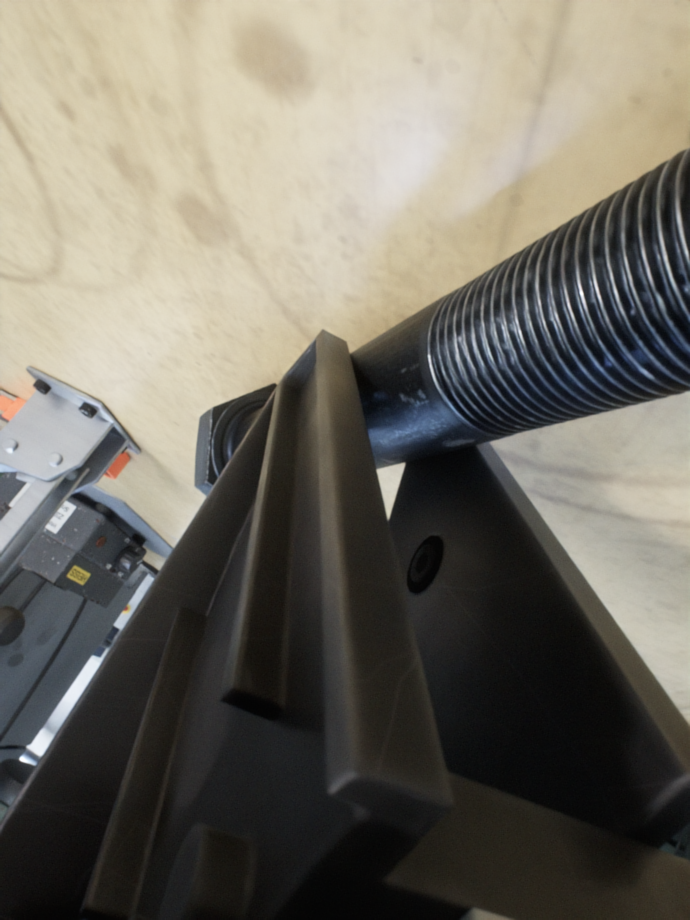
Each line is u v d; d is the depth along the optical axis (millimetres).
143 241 117
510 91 58
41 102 97
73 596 1032
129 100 86
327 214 85
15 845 64
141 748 59
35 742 4589
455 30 56
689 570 117
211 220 100
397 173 73
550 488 118
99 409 243
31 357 240
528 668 51
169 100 82
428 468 92
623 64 51
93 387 230
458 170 68
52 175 114
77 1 75
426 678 65
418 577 77
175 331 146
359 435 57
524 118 59
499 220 71
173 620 77
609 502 111
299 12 62
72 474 254
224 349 141
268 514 57
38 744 4582
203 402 180
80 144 101
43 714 1112
